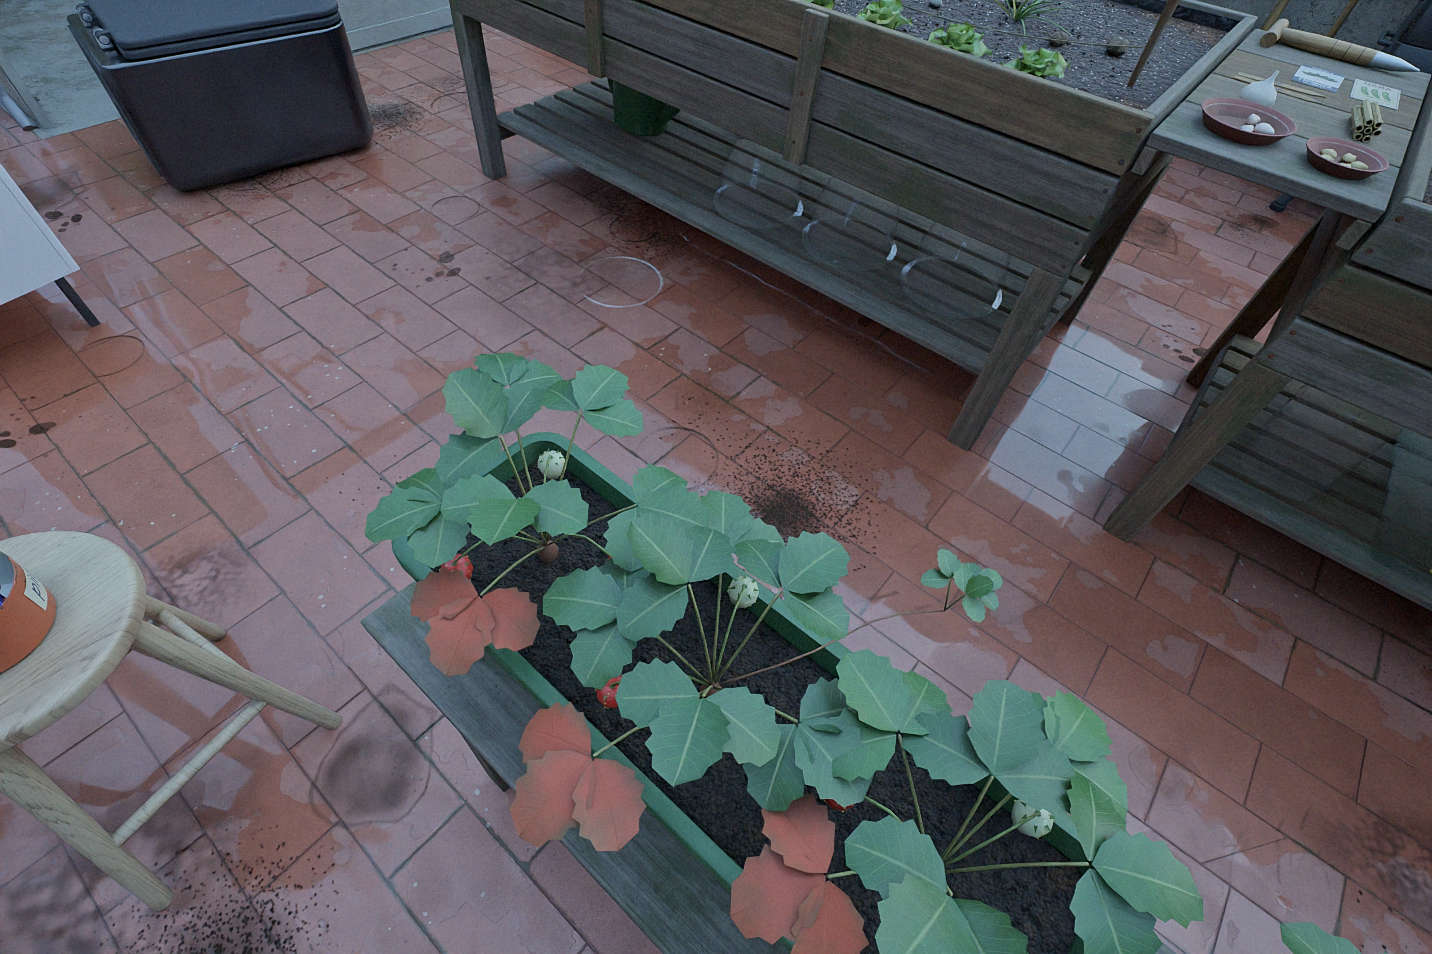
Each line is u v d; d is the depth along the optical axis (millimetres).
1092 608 1402
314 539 1394
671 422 1667
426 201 2244
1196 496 1617
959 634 1345
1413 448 1498
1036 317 1351
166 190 2192
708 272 2083
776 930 355
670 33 1535
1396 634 1406
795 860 376
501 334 1839
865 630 1337
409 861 1040
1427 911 1081
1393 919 1071
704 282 2049
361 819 1072
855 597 1384
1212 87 1201
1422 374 1010
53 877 1000
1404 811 1178
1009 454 1668
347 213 2170
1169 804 1162
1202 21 1476
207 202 2161
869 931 432
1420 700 1314
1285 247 2394
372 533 477
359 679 1216
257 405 1620
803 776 396
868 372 1831
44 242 1572
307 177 2294
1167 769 1199
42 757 1102
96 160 2282
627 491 620
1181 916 341
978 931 318
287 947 964
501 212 2229
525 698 653
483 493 459
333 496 1465
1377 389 1056
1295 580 1477
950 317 1700
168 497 1438
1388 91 1236
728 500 542
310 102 2208
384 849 1048
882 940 299
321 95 2215
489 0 1858
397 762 1129
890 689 419
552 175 2404
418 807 1088
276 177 2283
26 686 739
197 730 1142
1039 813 438
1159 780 1188
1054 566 1463
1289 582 1473
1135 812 1150
